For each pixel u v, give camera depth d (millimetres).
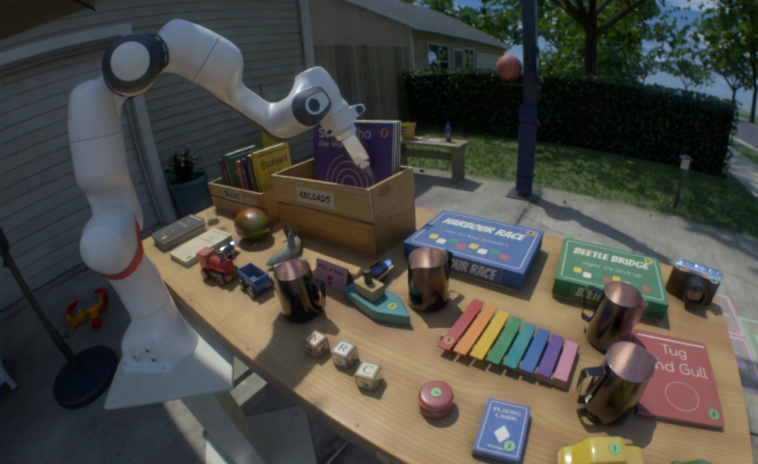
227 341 633
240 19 3156
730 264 1701
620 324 462
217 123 3390
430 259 689
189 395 575
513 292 685
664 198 2800
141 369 616
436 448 400
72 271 2460
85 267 2511
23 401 1091
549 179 3382
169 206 3128
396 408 467
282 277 678
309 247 938
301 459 1033
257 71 3600
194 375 620
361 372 495
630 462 292
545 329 576
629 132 4159
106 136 437
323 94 708
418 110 6268
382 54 5752
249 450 898
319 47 4531
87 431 1033
